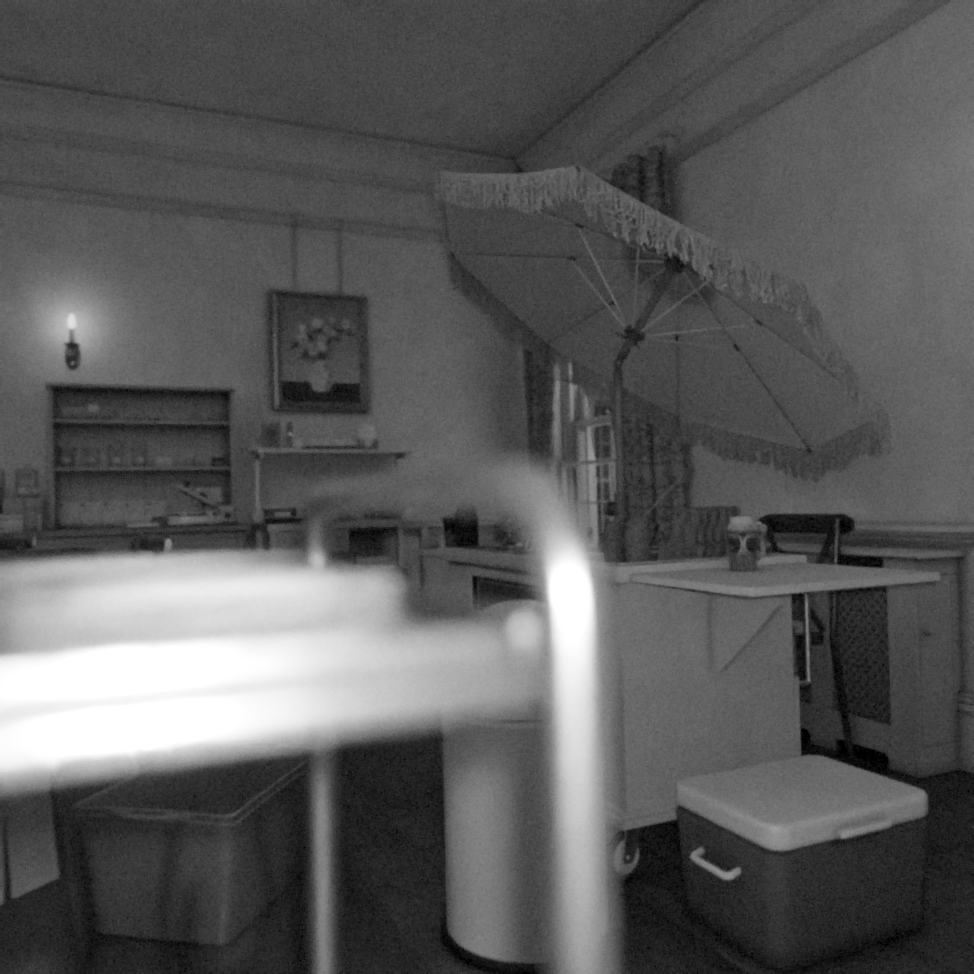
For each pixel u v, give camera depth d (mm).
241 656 267
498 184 2333
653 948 1842
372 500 524
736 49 3931
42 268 4627
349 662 280
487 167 5603
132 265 4813
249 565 494
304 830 2275
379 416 5387
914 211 3127
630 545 2270
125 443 4732
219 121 4866
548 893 327
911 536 3150
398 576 4898
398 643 287
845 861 1788
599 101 4741
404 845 2434
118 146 4780
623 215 2078
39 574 439
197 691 261
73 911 1846
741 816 1802
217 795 2431
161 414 4812
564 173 2134
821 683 3279
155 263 4863
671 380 3347
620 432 2776
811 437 2967
